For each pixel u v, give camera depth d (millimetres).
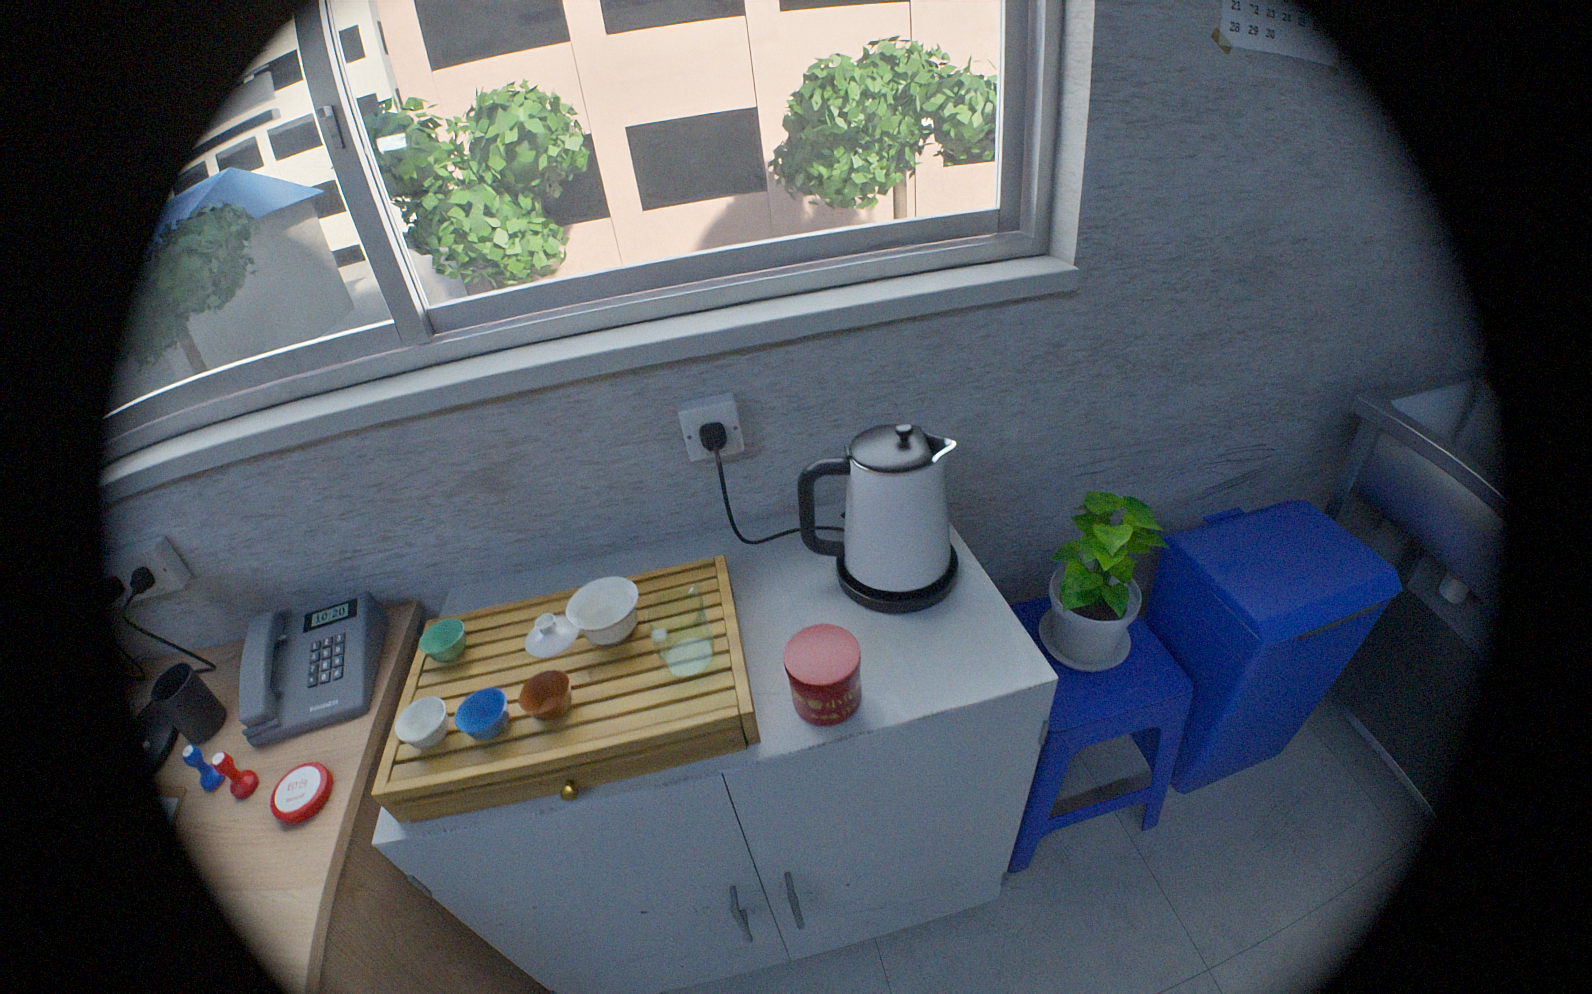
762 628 853
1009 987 1066
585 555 1023
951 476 1103
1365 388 1232
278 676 814
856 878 927
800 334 872
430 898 835
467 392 810
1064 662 1083
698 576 867
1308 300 1061
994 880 1071
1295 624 982
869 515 792
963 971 1100
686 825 734
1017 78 857
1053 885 1207
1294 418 1228
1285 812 1238
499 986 943
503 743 735
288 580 918
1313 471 1344
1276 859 1162
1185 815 1279
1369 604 1000
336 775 724
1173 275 971
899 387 978
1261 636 976
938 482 782
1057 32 794
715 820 741
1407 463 1020
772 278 913
